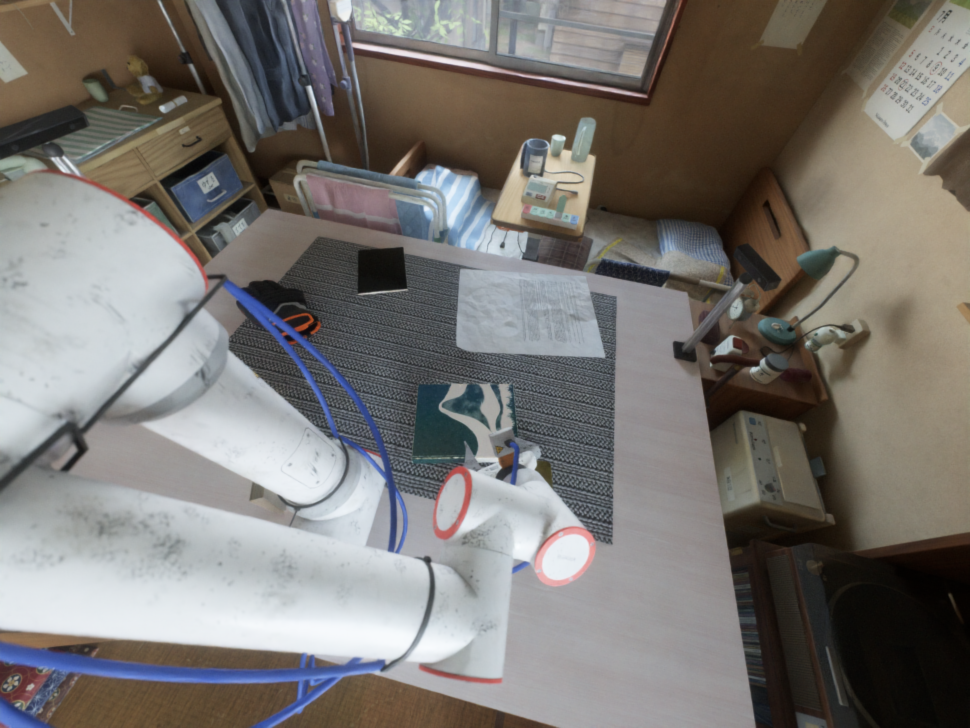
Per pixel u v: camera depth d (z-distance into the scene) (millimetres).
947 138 1055
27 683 1014
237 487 718
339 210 1294
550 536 398
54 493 192
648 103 1846
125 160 1557
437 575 319
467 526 362
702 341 1342
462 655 304
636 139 1999
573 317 1065
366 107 2209
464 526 361
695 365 993
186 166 2177
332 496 486
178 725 1099
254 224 1215
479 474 401
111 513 201
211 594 212
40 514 182
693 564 697
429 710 1158
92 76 1765
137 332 240
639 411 892
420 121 2198
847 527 1069
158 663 1177
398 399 861
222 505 697
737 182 2046
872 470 1038
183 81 2164
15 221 202
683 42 1653
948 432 882
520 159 1693
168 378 264
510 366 943
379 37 1989
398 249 1179
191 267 274
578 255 1828
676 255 1865
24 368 188
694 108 1831
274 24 1738
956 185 936
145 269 242
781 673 720
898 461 976
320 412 826
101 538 192
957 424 868
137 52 1915
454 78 1979
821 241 1452
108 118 1638
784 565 769
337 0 1635
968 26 1071
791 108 1742
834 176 1468
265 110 1976
